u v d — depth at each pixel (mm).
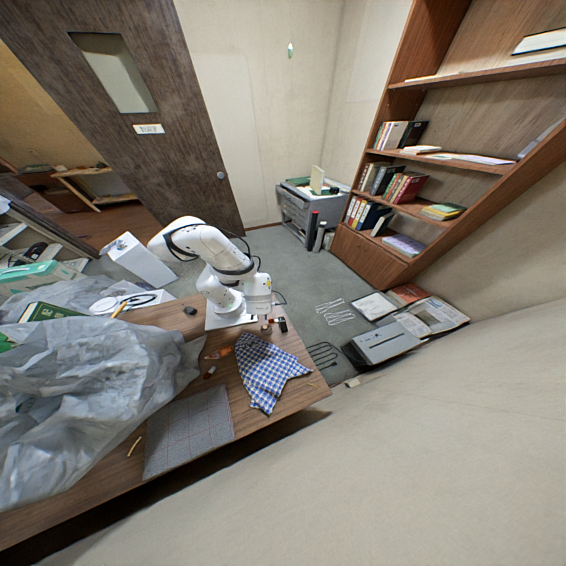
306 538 176
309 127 1675
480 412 258
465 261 1132
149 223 2725
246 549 191
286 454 382
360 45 1161
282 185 2005
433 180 1092
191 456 407
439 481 178
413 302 1468
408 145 1064
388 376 705
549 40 509
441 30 761
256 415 465
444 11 716
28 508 361
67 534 439
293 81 1373
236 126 1482
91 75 1002
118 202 3430
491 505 140
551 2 588
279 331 646
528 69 533
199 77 1197
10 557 442
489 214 883
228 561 186
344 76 1344
